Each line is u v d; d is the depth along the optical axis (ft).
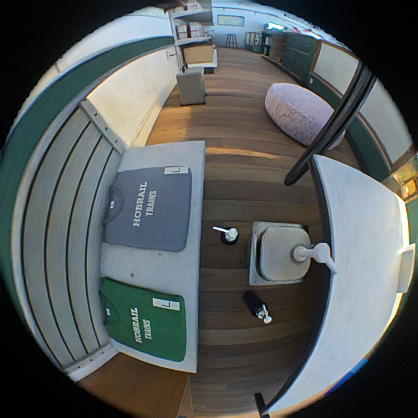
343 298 0.589
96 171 1.049
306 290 1.293
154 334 0.832
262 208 1.618
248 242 1.426
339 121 0.514
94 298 0.884
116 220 1.137
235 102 2.277
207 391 0.786
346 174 0.895
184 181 1.179
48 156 0.412
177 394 0.391
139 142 1.819
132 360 0.803
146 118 1.879
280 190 1.673
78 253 0.817
